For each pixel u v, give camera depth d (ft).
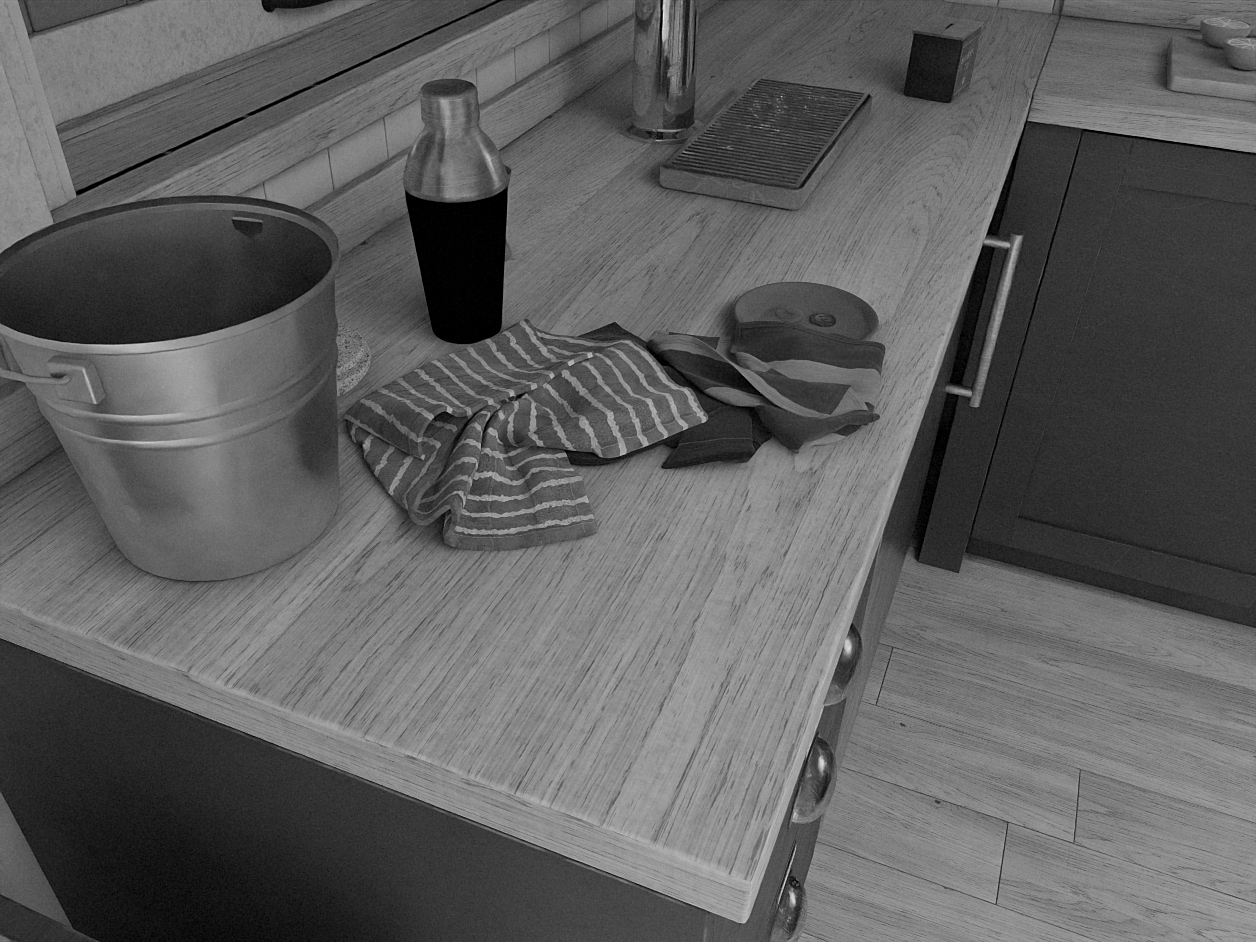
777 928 3.398
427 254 2.899
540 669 2.071
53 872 2.959
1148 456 5.954
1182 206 5.182
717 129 4.332
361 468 2.582
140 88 3.107
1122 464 6.040
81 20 2.894
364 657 2.087
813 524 2.445
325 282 2.022
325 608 2.194
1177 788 5.550
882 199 3.999
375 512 2.448
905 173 4.217
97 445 1.987
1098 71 5.402
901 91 5.069
